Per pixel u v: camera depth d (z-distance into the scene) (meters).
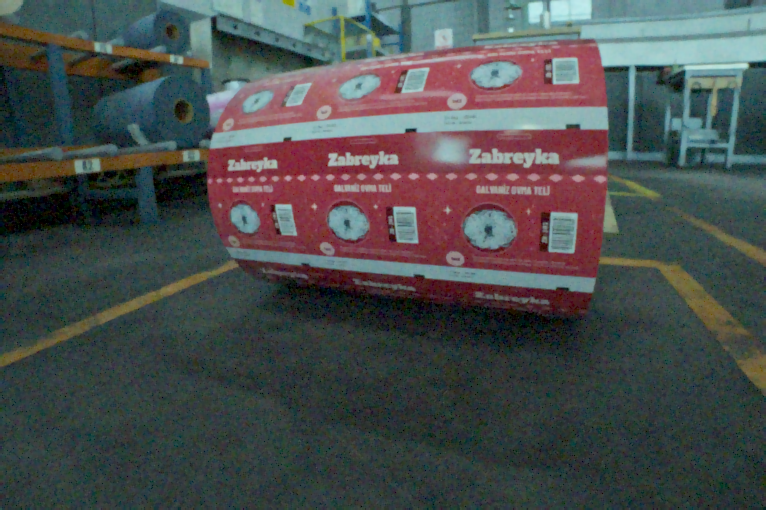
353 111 0.349
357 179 0.342
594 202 0.270
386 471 0.221
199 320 0.442
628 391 0.278
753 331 0.346
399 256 0.357
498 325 0.408
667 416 0.245
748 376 0.276
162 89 1.115
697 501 0.179
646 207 1.095
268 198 0.386
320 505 0.196
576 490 0.196
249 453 0.235
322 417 0.273
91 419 0.259
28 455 0.221
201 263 0.684
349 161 0.344
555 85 0.286
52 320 0.437
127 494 0.196
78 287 0.565
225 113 0.422
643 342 0.348
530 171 0.285
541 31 2.073
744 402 0.249
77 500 0.190
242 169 0.394
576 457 0.220
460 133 0.305
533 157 0.283
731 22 3.637
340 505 0.197
